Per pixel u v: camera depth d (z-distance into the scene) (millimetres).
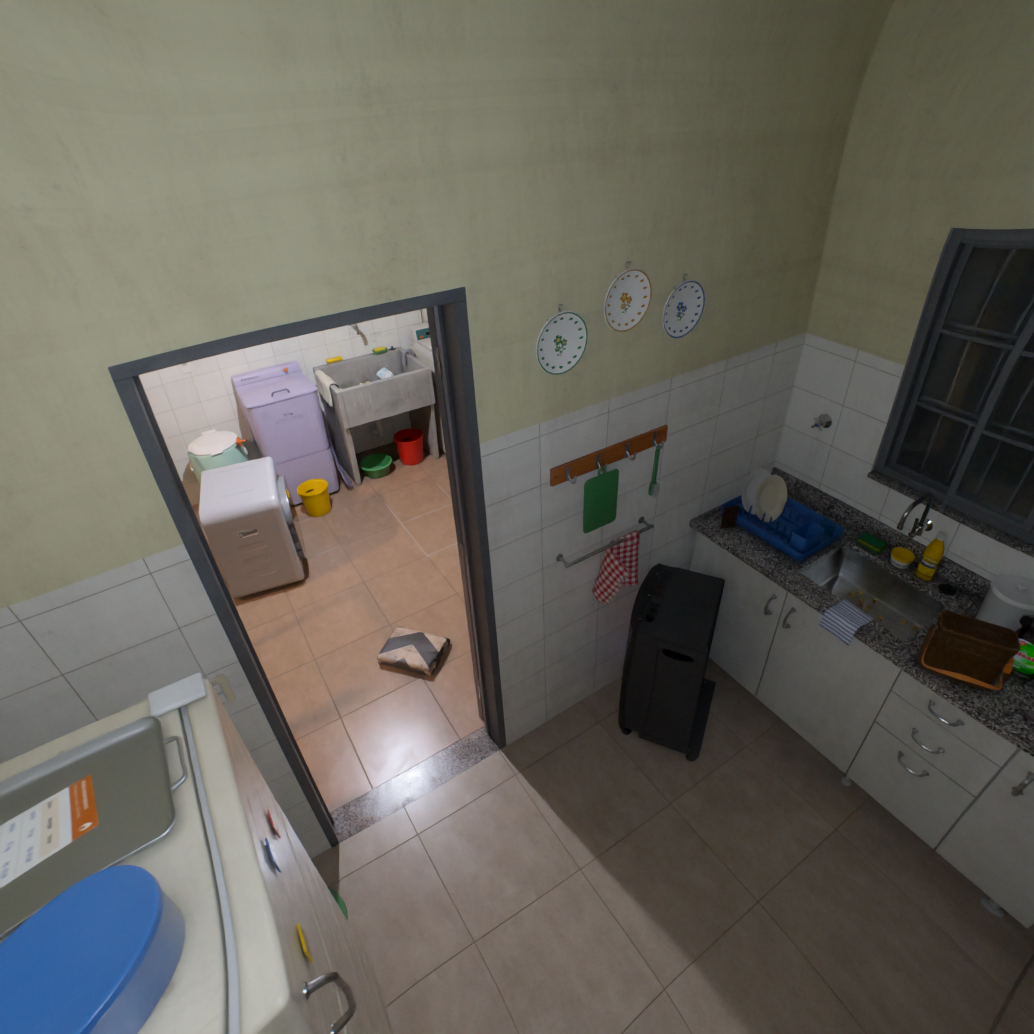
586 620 2659
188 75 1060
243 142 1150
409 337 4839
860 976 2017
